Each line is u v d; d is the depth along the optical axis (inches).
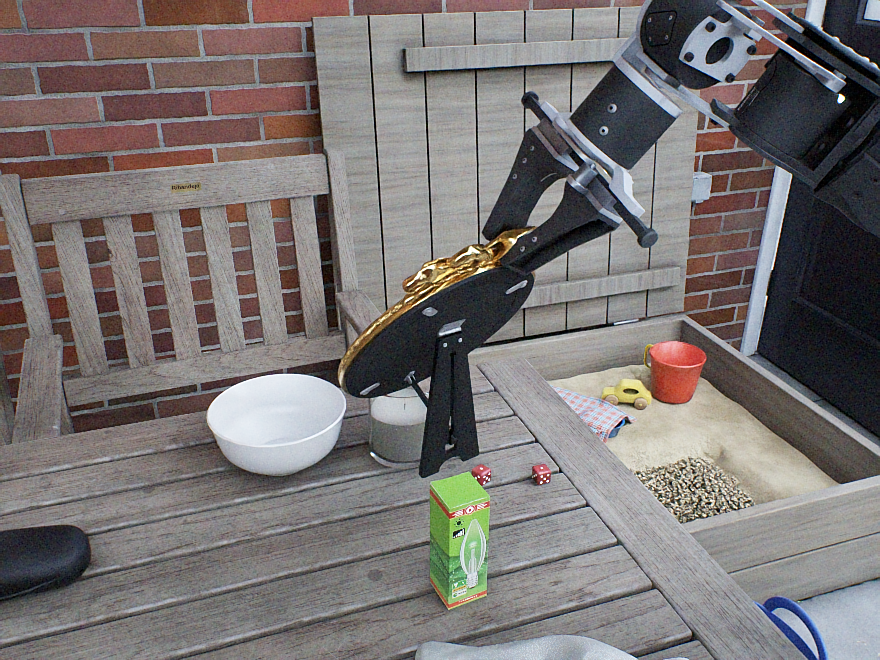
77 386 55.19
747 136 21.15
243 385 35.89
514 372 42.03
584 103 21.86
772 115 20.72
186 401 82.26
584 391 86.07
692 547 30.31
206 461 35.04
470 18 73.46
